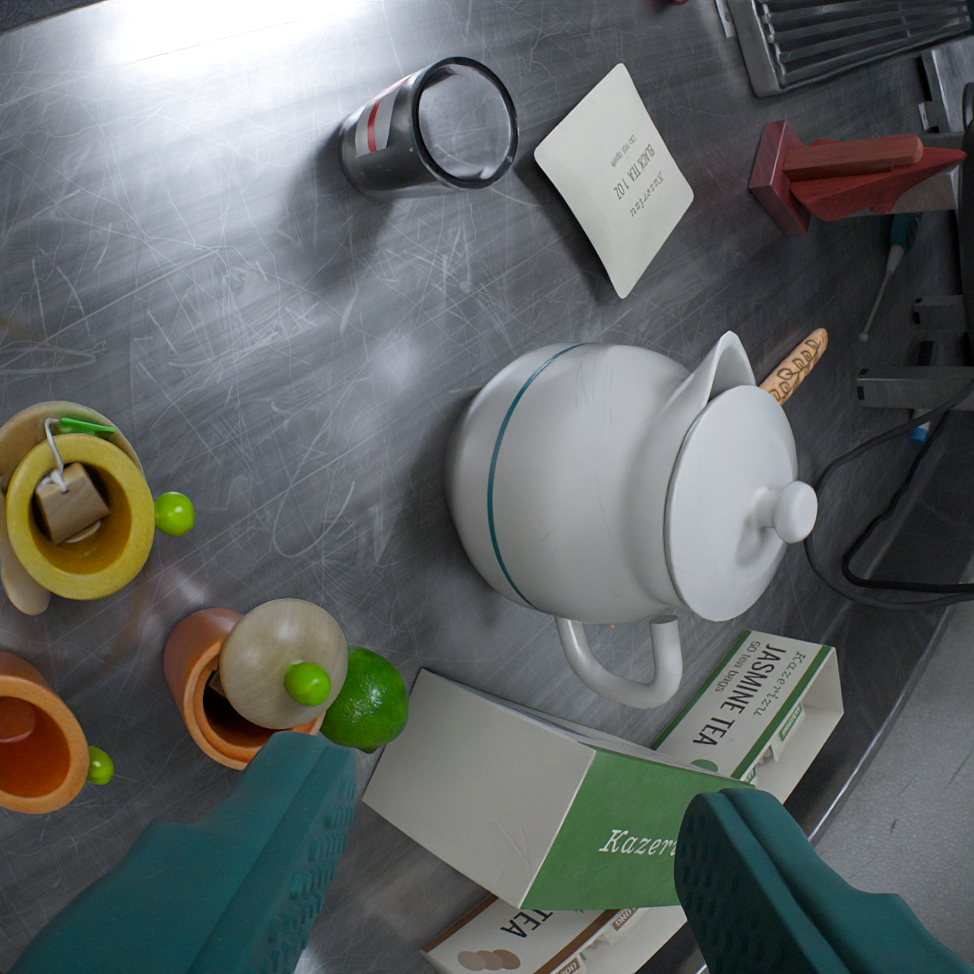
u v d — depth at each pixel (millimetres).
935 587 515
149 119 261
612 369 313
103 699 241
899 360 735
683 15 487
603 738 352
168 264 269
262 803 65
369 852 318
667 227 450
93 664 240
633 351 328
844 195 508
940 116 814
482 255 373
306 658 241
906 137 468
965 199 528
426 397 351
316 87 311
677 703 483
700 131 495
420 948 332
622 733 445
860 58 631
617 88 421
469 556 329
